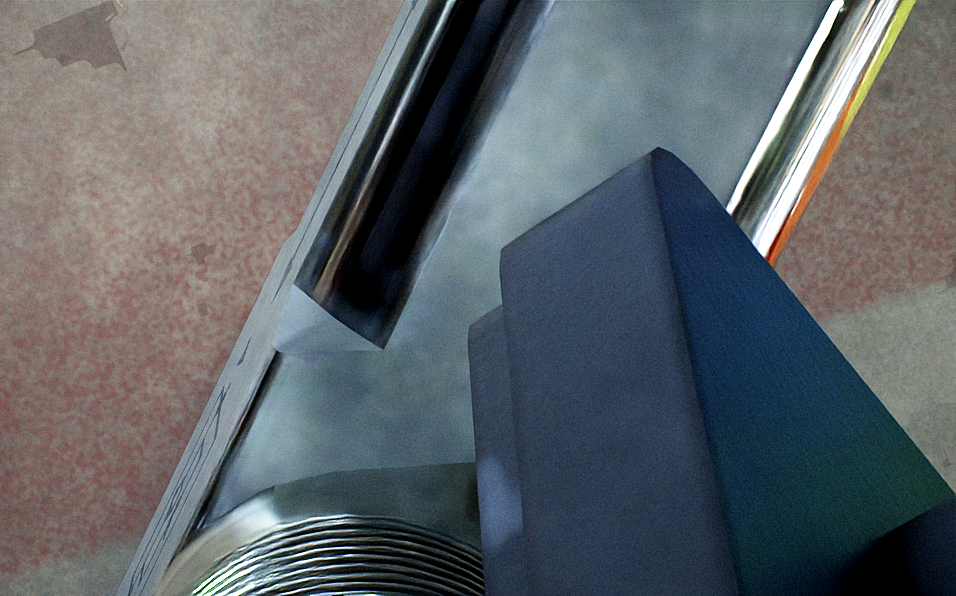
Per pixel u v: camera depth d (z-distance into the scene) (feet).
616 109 0.347
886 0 0.352
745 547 0.171
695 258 0.207
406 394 0.356
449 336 0.354
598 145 0.348
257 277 0.802
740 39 0.346
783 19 0.345
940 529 0.198
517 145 0.348
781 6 0.345
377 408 0.356
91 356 0.795
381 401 0.356
